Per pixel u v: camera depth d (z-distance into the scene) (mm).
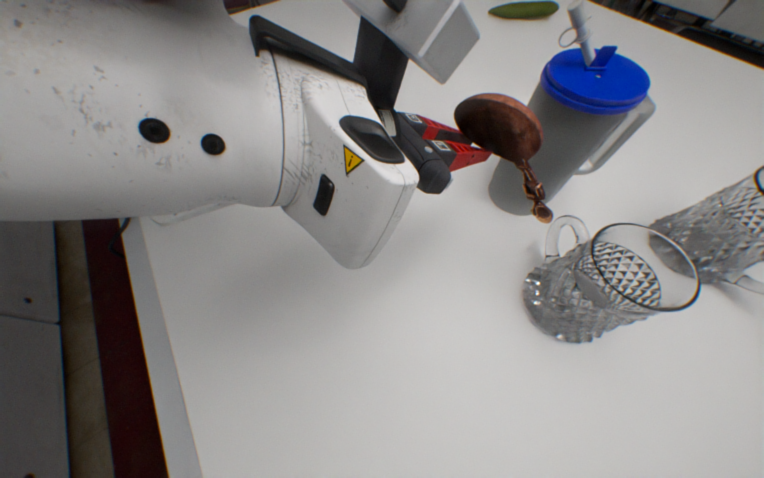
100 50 80
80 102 78
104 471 977
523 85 581
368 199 111
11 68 70
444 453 275
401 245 396
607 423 284
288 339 335
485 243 394
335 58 129
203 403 303
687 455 270
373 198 109
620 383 302
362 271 377
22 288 1138
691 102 538
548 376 307
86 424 1050
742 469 263
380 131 122
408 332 335
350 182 113
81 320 1252
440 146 203
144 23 89
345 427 288
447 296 356
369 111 128
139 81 85
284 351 328
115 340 1204
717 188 432
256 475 271
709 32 935
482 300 352
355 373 314
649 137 493
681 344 320
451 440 281
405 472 269
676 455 270
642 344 321
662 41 654
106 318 1254
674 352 316
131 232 423
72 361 1165
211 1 114
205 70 99
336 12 777
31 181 82
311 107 113
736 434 277
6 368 941
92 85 79
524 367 312
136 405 1077
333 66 123
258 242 404
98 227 1510
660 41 654
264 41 114
